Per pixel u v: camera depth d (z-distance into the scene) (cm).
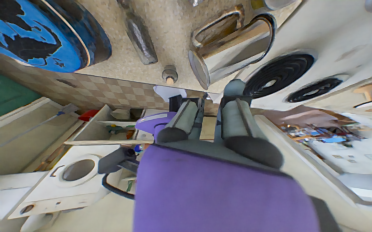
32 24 7.8
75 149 87.8
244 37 12.0
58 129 131.0
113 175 91.5
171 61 19.6
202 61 13.3
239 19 13.2
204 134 146.9
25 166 101.8
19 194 72.5
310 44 19.1
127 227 86.9
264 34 11.7
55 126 127.1
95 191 69.8
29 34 8.4
